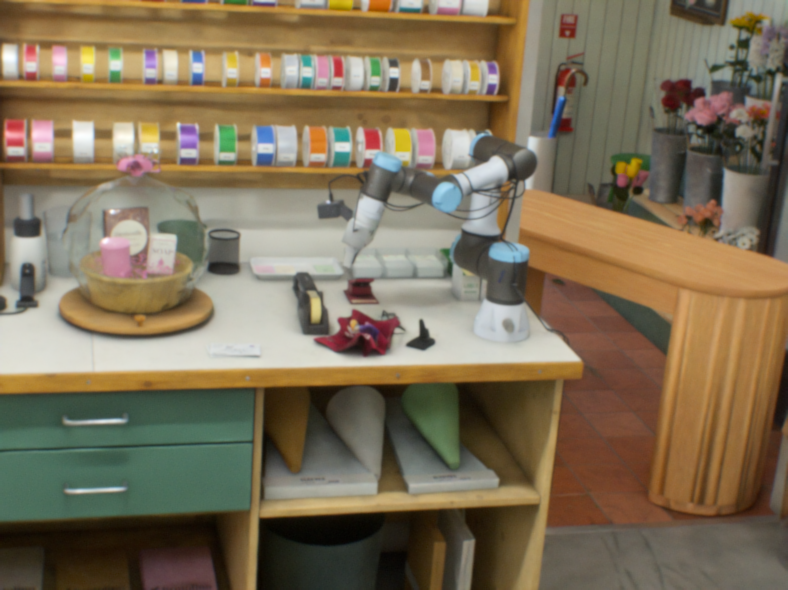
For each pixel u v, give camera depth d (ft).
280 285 10.594
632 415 15.908
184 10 10.265
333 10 10.072
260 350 9.216
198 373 8.793
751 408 13.194
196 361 8.938
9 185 10.456
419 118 11.006
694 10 22.433
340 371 9.031
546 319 19.008
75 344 9.070
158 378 8.738
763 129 17.873
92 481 8.998
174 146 10.605
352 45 10.666
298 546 10.101
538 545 10.105
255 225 11.042
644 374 17.227
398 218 11.319
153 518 11.665
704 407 13.134
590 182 24.951
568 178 24.818
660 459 13.508
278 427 10.058
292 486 9.622
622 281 13.432
